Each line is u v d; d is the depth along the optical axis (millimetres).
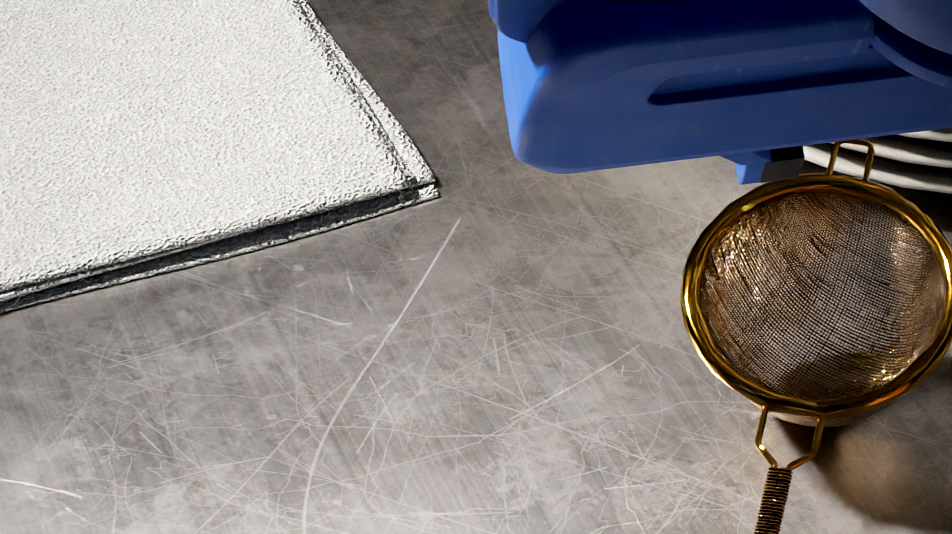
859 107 591
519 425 847
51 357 877
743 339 854
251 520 817
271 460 837
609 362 870
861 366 856
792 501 818
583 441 841
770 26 545
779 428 844
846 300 861
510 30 562
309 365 872
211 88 983
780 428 844
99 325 889
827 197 839
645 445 839
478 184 944
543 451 838
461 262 911
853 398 793
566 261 910
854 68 576
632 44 544
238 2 1023
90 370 872
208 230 915
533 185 943
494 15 559
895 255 909
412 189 941
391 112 979
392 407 855
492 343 878
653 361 870
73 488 829
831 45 554
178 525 816
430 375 867
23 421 854
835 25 546
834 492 821
